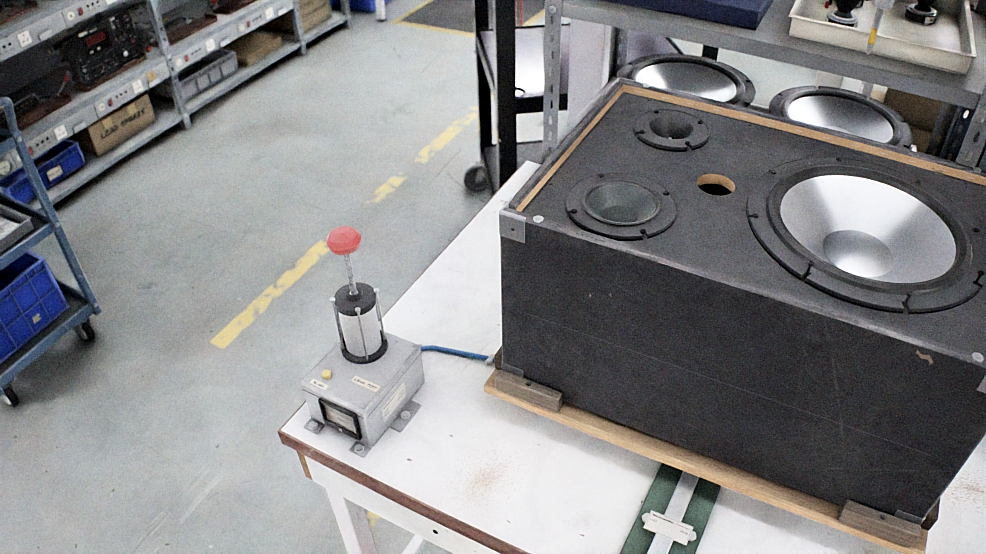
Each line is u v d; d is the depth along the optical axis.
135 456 2.032
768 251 0.825
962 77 1.126
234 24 3.563
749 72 3.736
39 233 2.017
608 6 1.366
